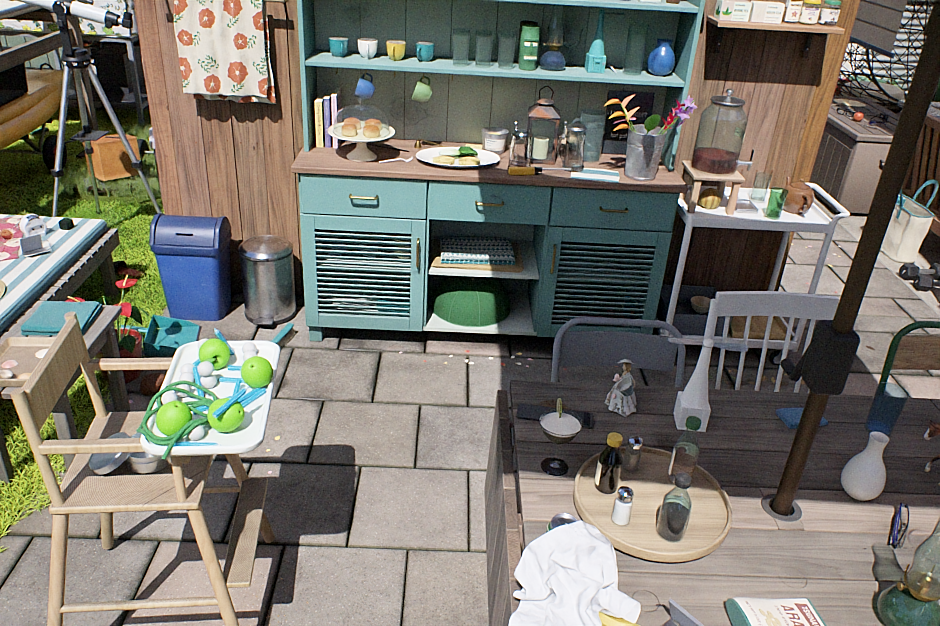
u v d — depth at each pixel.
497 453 1.966
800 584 1.526
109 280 3.788
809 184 3.596
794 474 1.647
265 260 3.517
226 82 3.347
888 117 5.576
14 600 2.265
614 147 3.528
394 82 3.432
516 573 1.442
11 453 2.799
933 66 1.236
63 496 1.838
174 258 3.527
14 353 2.590
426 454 2.946
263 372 1.905
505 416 2.007
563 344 2.358
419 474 2.845
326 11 3.286
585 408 2.002
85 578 2.348
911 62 8.564
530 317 3.700
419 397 3.267
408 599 2.349
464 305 3.564
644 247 3.722
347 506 2.679
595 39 3.203
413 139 3.558
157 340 3.531
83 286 3.944
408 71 3.409
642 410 2.008
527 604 1.448
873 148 5.220
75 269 3.433
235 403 1.769
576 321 2.323
